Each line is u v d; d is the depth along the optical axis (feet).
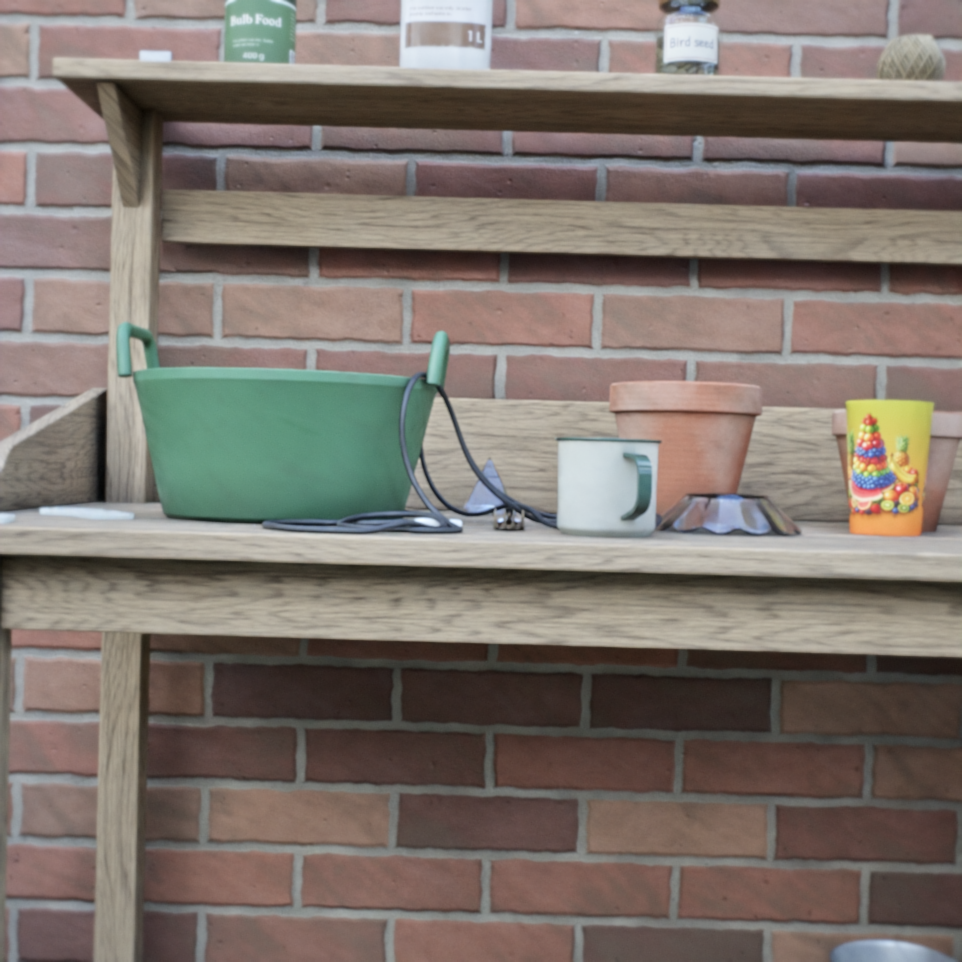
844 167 5.268
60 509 4.143
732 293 5.278
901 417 4.136
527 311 5.284
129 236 4.983
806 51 5.262
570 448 3.684
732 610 3.537
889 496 4.157
